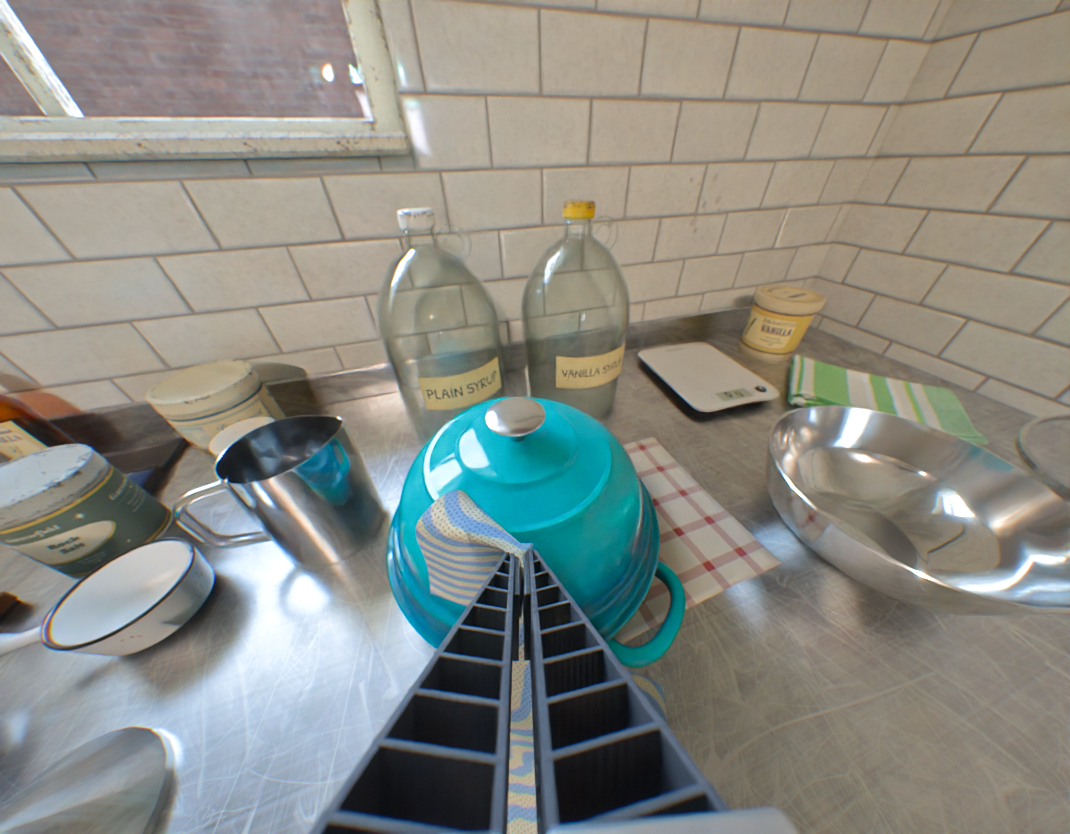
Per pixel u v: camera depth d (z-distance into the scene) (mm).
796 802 211
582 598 225
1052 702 247
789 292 623
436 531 146
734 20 446
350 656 280
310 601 316
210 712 253
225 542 308
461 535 138
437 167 441
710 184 570
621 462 272
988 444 465
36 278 387
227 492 426
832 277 752
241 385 407
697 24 436
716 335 769
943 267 585
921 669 264
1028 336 515
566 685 71
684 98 483
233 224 412
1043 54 454
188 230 403
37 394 454
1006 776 218
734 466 442
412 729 61
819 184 637
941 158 561
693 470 438
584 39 411
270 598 319
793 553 344
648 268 631
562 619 92
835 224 707
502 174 468
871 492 388
